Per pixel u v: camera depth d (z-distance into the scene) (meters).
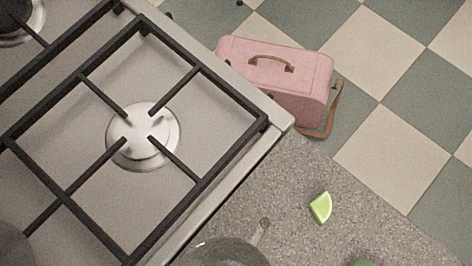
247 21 1.785
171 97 0.630
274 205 0.597
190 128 0.651
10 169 0.632
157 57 0.694
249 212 0.594
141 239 0.595
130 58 0.694
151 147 0.623
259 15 1.794
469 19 1.775
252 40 1.467
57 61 0.694
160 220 0.604
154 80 0.680
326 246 0.577
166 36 0.659
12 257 0.489
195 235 0.608
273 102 0.652
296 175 0.612
